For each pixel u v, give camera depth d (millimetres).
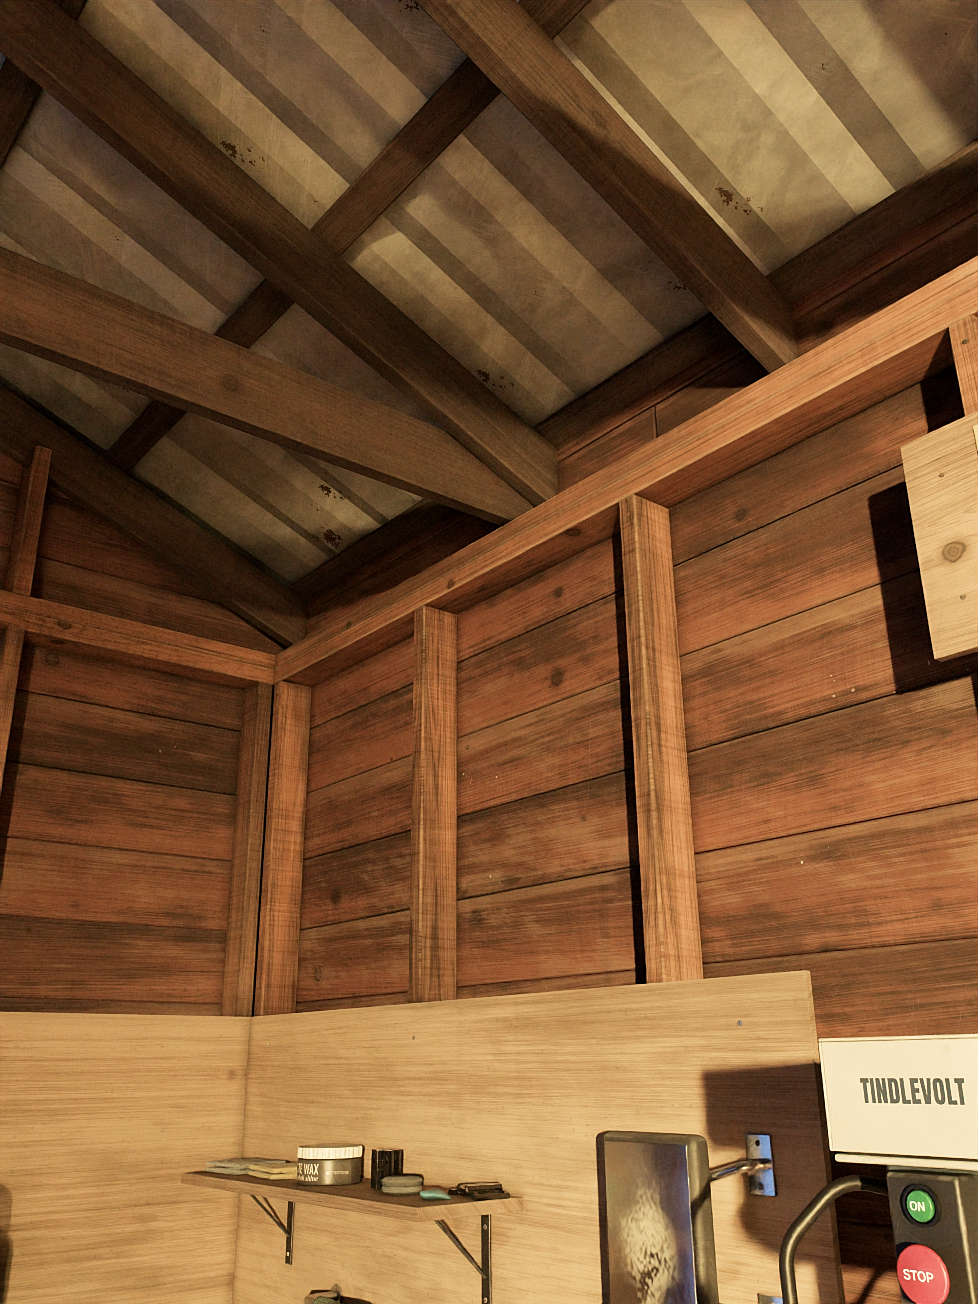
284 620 2880
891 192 1652
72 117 1943
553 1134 1686
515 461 2134
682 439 1811
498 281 1965
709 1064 1490
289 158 1891
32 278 1631
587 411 2123
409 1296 1866
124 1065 2293
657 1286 1387
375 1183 1837
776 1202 1367
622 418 2081
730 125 1625
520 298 1981
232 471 2619
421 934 2086
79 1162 2187
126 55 1815
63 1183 2159
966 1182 803
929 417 1558
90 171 2026
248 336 2219
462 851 2182
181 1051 2375
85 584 2644
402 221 1932
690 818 1735
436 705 2266
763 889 1605
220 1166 2155
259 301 2136
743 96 1586
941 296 1478
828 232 1715
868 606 1570
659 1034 1568
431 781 2203
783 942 1560
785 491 1734
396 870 2347
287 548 2810
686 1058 1522
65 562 2629
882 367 1546
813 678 1617
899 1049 857
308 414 1891
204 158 1853
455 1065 1901
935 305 1484
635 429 2046
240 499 2718
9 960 2306
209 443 2560
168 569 2797
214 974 2576
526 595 2198
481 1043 1861
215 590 2779
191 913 2581
